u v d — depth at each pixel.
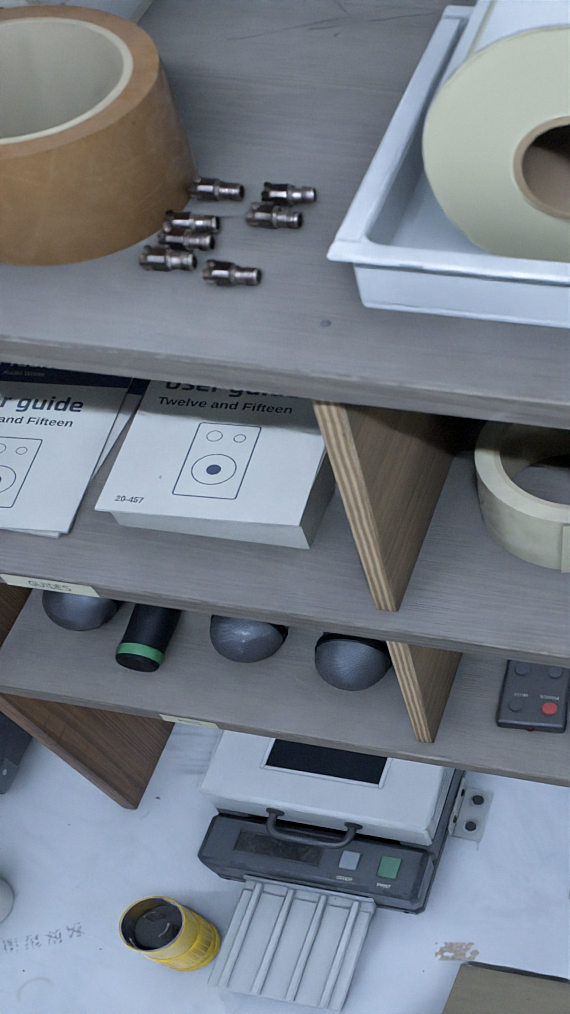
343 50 0.455
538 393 0.358
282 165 0.421
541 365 0.364
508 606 0.556
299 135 0.430
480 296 0.364
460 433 0.607
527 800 1.076
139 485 0.568
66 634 0.803
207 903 1.043
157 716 0.775
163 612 0.774
